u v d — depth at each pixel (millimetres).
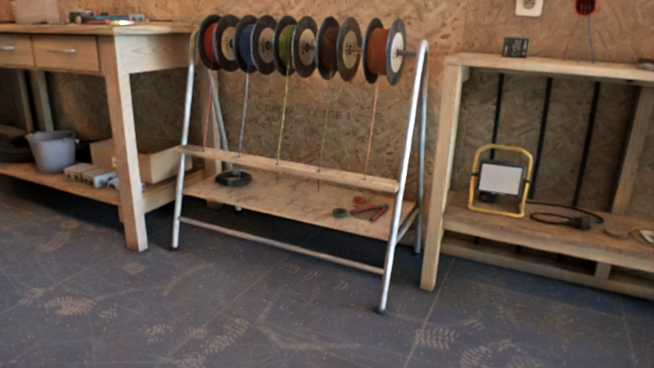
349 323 1417
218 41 1619
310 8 1797
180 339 1319
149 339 1313
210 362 1234
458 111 1736
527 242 1421
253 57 1558
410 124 1390
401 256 1835
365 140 1861
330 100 1877
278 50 1534
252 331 1366
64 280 1590
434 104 1694
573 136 1595
